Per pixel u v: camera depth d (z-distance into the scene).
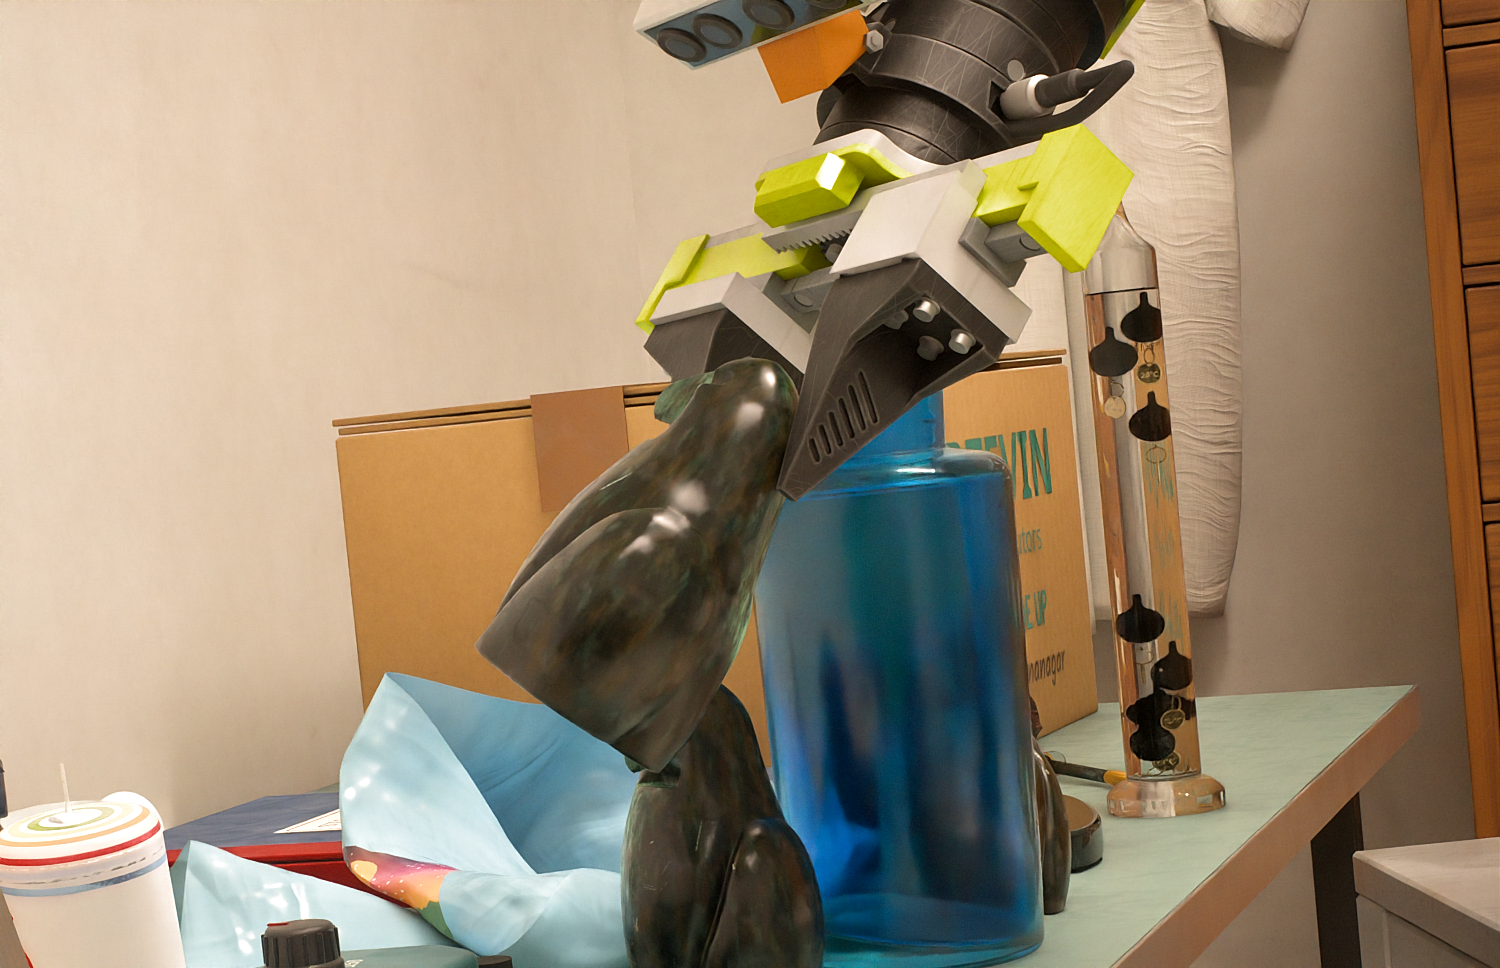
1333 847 1.684
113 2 1.612
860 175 0.858
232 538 1.690
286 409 1.760
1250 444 2.134
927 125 0.863
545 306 2.123
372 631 1.529
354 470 1.524
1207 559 2.057
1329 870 1.686
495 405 1.488
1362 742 1.508
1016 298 0.825
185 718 1.629
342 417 1.824
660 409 0.855
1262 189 2.115
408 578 1.517
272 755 1.715
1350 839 1.680
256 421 1.725
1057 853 1.101
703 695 0.831
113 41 1.609
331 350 1.817
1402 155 2.077
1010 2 0.879
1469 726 1.747
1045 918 1.093
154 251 1.634
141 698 1.589
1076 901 1.122
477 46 2.047
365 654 1.532
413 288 1.928
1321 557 2.123
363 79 1.883
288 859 1.289
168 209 1.650
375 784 1.164
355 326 1.849
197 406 1.665
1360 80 2.083
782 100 0.881
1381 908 1.112
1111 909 1.098
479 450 1.493
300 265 1.788
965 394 1.559
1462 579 1.741
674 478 0.830
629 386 1.462
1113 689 2.188
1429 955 1.058
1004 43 0.875
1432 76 1.721
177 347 1.649
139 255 1.619
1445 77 1.720
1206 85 2.066
